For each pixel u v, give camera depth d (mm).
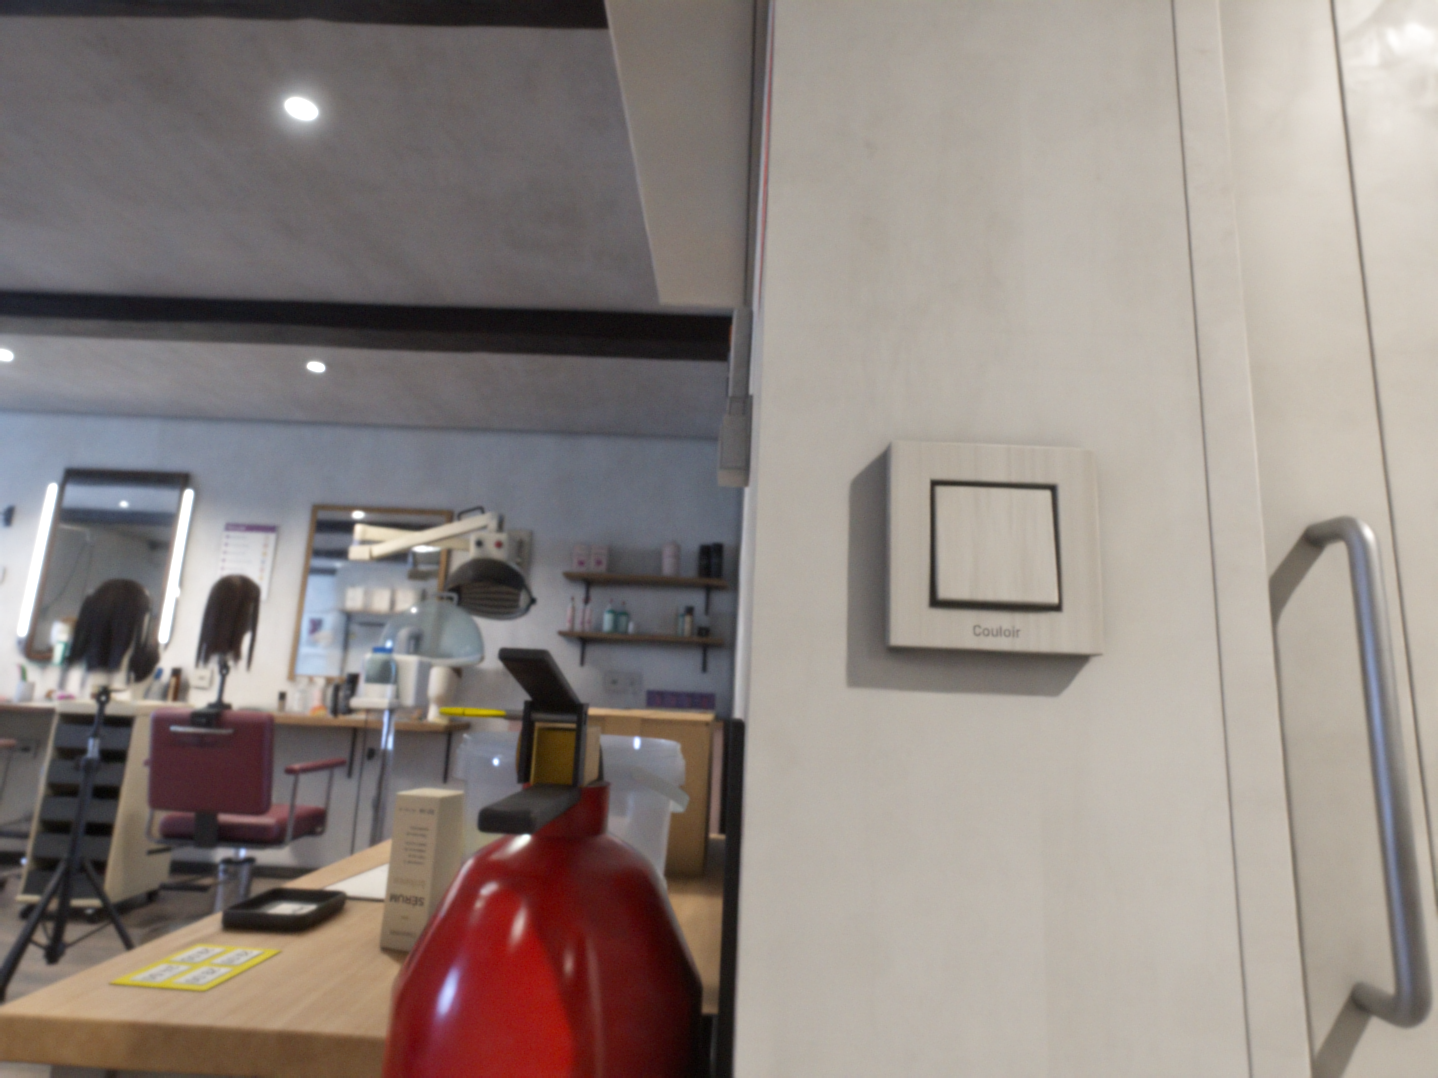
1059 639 350
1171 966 334
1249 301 429
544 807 360
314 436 4773
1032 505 363
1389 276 431
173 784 3168
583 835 444
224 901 3319
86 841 3477
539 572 4588
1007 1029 330
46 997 600
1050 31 423
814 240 401
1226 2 465
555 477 4696
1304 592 399
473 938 400
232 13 1688
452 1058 373
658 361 3655
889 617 354
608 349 3281
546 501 4669
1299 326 426
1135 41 420
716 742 3923
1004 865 343
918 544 360
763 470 379
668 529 4623
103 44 1934
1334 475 410
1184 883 340
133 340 3698
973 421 382
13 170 2452
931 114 414
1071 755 351
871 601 366
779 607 366
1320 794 380
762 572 369
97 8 1692
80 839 2551
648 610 4535
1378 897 371
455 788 4364
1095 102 414
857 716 356
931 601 362
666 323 3179
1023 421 381
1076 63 418
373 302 3206
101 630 2573
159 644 4547
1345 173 443
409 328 3197
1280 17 463
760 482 378
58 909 2501
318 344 3379
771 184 408
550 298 3105
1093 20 423
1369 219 437
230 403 4515
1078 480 364
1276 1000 331
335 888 929
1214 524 370
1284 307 428
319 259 2891
